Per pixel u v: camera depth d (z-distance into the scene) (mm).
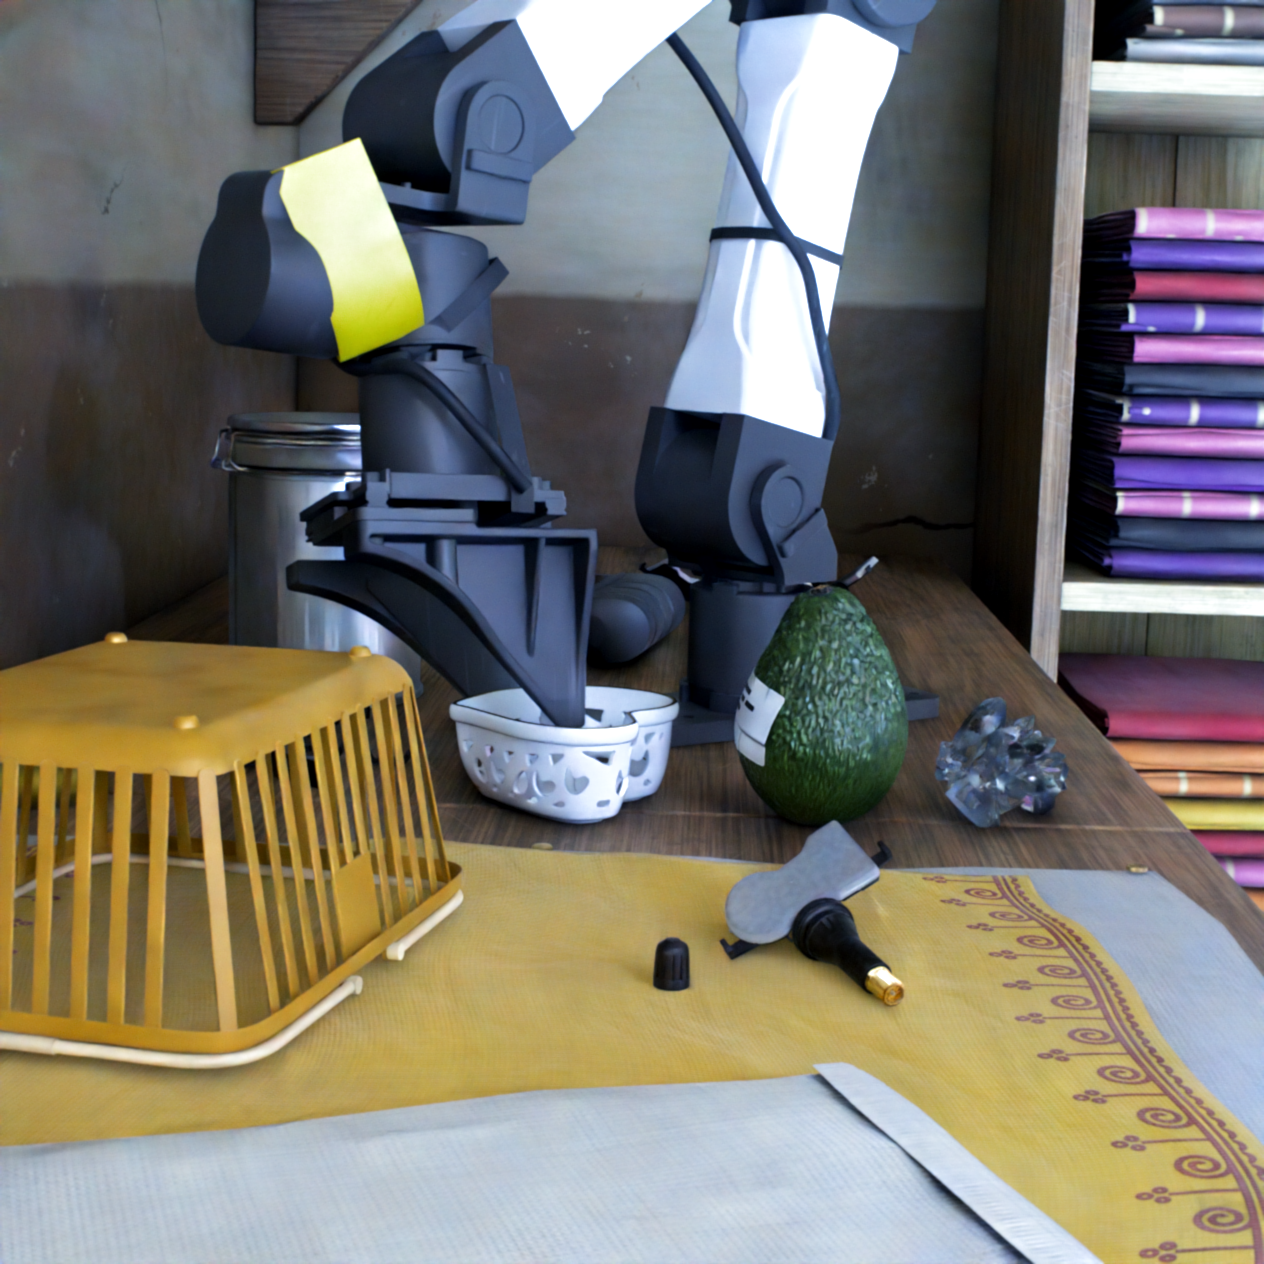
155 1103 488
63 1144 439
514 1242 396
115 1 1193
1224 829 1494
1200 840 1492
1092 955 621
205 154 1422
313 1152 438
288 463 1001
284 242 780
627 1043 539
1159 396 1454
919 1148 444
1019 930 643
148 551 1312
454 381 828
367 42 1552
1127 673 1639
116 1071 509
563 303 1757
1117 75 1387
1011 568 1546
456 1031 545
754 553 963
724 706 989
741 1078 514
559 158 1738
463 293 835
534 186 1742
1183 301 1454
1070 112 1388
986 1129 489
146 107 1268
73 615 1158
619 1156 440
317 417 1066
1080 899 702
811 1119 461
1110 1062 532
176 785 667
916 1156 439
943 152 1728
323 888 551
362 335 812
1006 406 1598
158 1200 412
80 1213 405
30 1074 504
